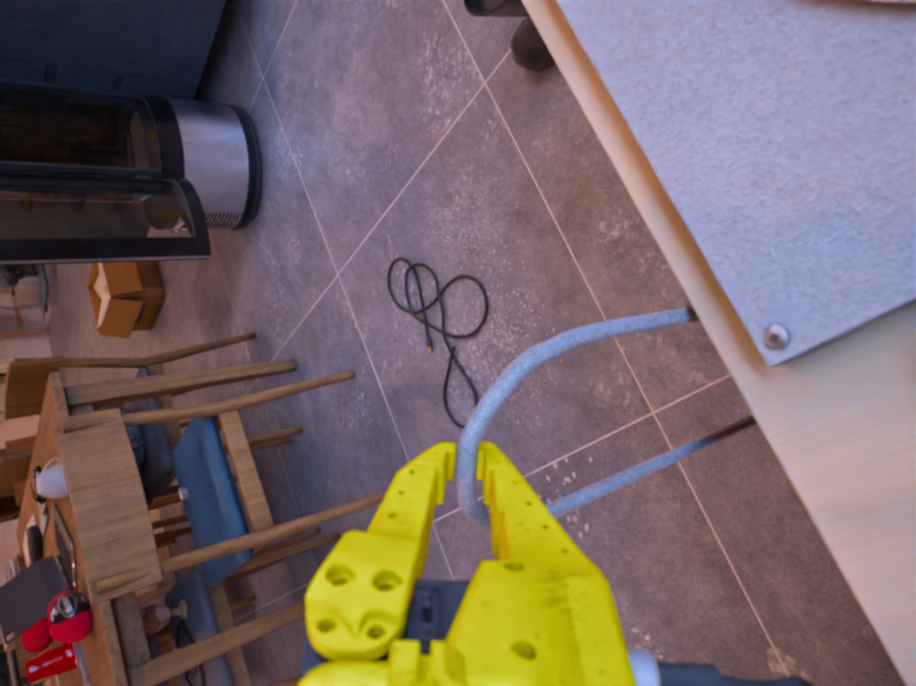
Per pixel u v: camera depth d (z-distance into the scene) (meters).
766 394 0.228
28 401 2.266
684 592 1.175
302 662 0.125
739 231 0.217
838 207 0.193
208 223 2.326
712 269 0.225
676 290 1.119
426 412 1.715
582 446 1.319
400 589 0.129
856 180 0.189
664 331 1.146
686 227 0.244
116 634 1.575
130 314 3.302
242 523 1.654
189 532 3.334
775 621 1.052
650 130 0.237
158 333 3.490
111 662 1.545
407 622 0.134
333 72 1.873
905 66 0.177
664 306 1.140
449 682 0.111
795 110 0.199
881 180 0.184
